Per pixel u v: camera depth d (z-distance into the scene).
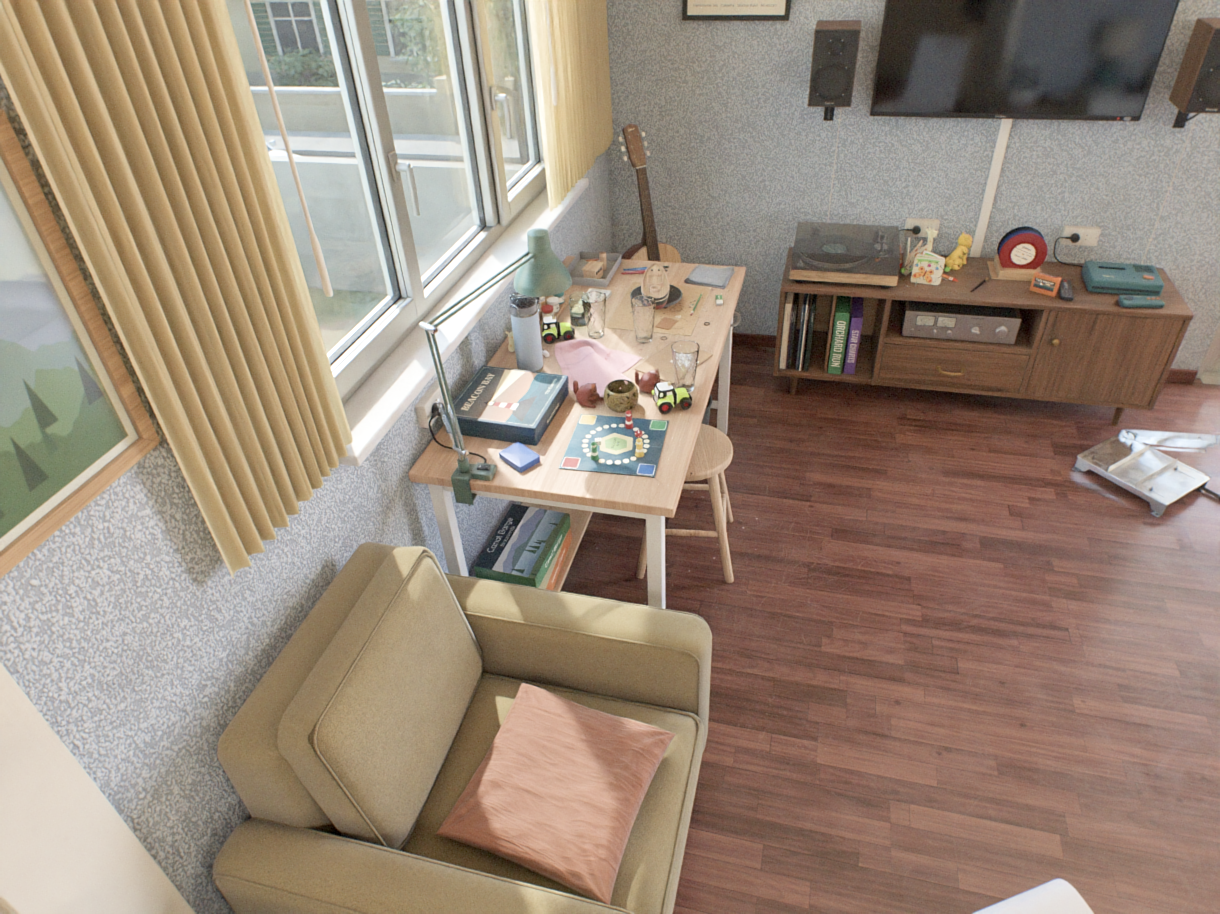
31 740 1.104
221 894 1.571
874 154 3.350
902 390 3.632
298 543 1.684
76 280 1.093
